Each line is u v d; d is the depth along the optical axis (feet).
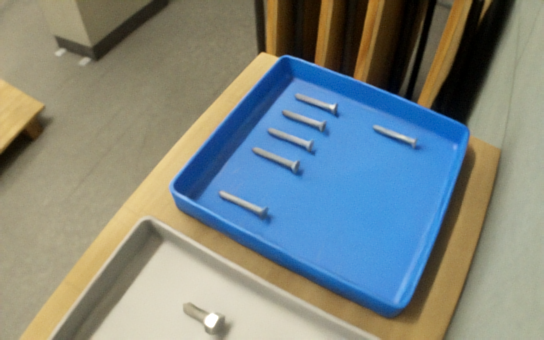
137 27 7.012
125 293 0.819
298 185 0.960
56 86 6.245
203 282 0.831
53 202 4.898
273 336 0.760
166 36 6.794
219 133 0.984
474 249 0.848
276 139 1.042
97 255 0.883
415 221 0.889
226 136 1.024
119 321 0.782
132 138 5.451
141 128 5.548
